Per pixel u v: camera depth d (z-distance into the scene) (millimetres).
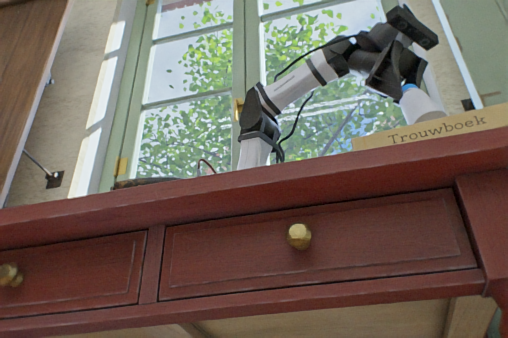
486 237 516
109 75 1807
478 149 530
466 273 517
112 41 1883
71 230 672
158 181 810
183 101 1749
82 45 1869
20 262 686
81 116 1619
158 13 2128
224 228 627
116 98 1830
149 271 624
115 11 1958
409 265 538
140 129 1722
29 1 1644
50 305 634
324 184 583
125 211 631
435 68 1330
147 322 608
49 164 1521
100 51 1814
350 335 736
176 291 596
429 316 665
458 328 639
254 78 1693
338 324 692
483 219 528
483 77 930
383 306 632
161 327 625
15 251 704
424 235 551
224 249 609
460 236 542
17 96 1340
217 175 606
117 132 1718
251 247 600
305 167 577
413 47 1579
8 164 1184
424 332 726
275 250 589
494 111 555
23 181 1507
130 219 649
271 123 1101
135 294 609
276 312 583
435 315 662
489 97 899
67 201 649
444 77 1303
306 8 1890
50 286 648
